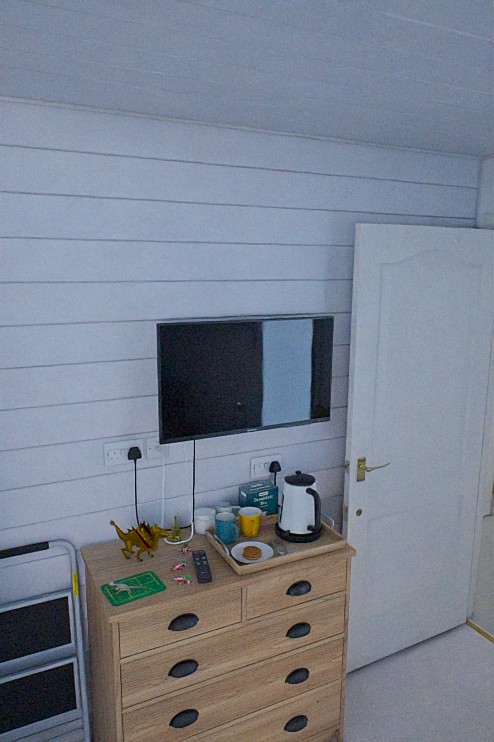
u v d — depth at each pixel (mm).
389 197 2411
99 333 1956
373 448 2394
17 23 1180
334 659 2096
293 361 2170
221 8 1104
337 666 2109
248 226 2139
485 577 3352
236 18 1148
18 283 1813
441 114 1872
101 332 1959
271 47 1301
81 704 2074
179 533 2092
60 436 1957
